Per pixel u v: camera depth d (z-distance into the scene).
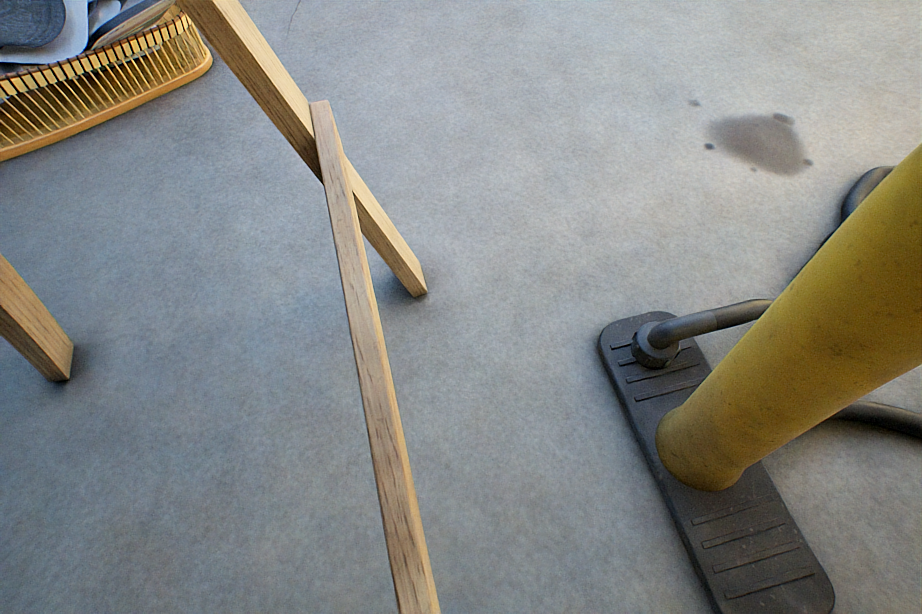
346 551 0.485
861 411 0.514
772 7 0.895
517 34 0.878
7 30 0.741
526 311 0.609
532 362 0.575
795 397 0.322
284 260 0.656
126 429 0.550
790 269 0.627
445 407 0.552
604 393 0.555
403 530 0.261
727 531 0.471
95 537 0.498
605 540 0.483
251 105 0.807
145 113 0.805
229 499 0.512
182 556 0.486
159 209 0.705
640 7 0.908
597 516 0.494
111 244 0.677
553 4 0.919
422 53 0.860
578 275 0.632
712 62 0.827
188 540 0.493
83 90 0.760
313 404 0.558
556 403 0.551
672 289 0.618
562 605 0.458
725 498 0.485
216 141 0.768
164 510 0.508
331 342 0.595
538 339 0.590
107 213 0.704
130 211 0.704
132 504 0.511
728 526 0.473
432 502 0.505
